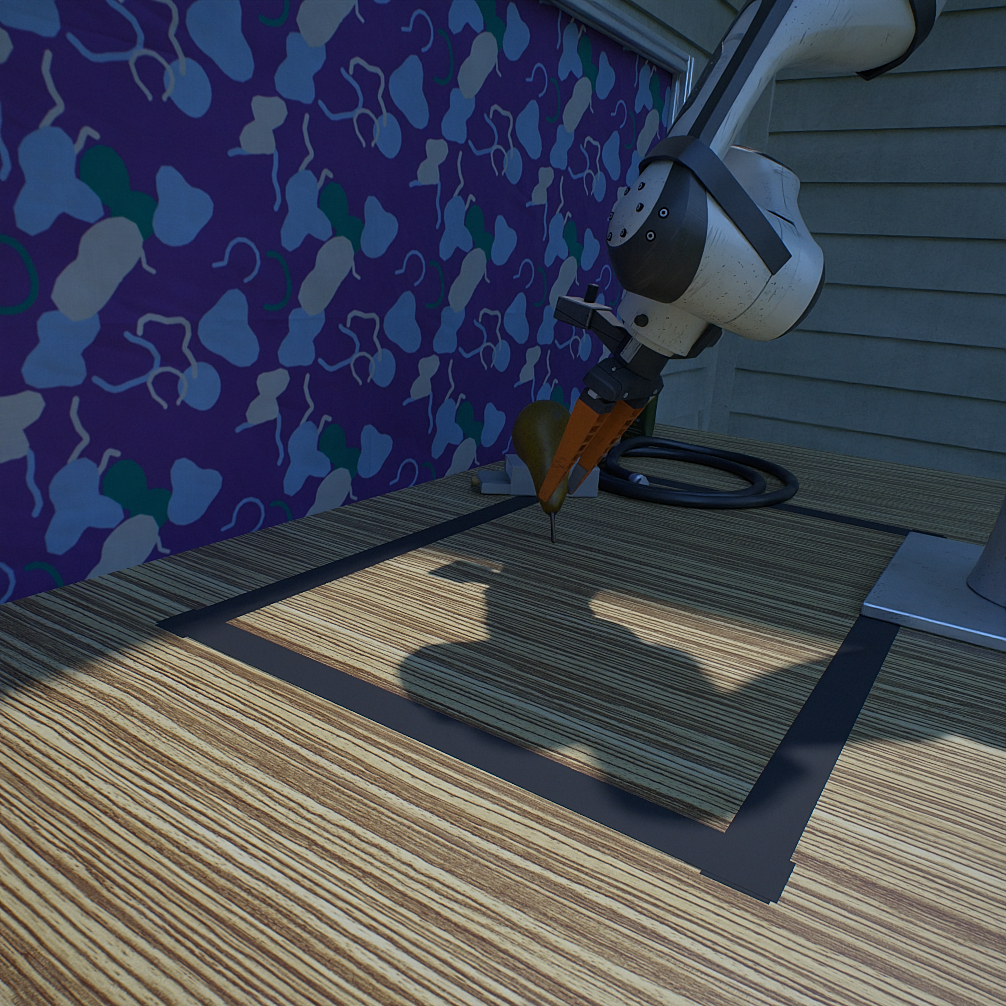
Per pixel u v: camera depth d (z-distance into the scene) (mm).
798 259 640
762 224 619
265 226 822
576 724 556
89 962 349
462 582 787
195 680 580
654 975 361
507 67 1095
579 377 1441
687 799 484
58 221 655
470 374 1166
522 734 540
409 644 654
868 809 486
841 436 2077
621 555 890
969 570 873
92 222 677
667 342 757
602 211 1390
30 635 629
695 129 609
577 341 1408
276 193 825
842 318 2017
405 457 1081
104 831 427
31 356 658
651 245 609
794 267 639
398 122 947
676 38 1672
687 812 472
